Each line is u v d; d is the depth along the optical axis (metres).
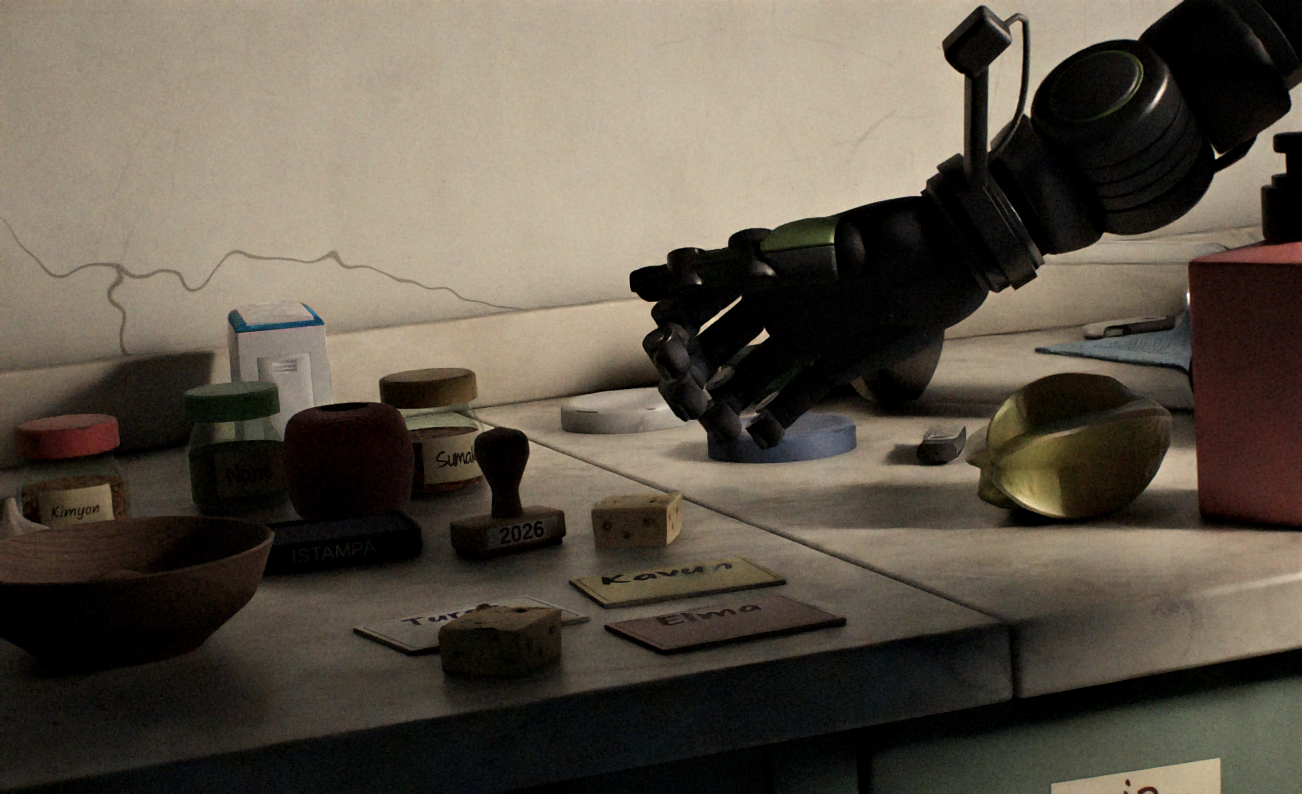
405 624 1.268
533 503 1.544
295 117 1.844
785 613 1.237
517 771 1.129
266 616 1.315
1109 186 1.256
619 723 1.143
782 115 1.970
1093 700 1.256
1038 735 1.248
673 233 1.950
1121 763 1.265
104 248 1.808
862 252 1.269
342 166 1.859
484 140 1.893
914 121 2.007
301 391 1.696
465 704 1.132
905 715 1.191
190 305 1.833
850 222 1.278
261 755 1.090
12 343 1.794
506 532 1.411
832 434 1.621
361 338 1.854
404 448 1.522
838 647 1.181
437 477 1.571
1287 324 1.330
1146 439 1.422
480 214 1.898
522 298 1.915
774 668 1.166
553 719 1.133
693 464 1.627
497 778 1.127
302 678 1.193
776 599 1.265
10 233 1.786
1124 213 1.267
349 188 1.863
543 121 1.906
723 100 1.952
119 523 1.329
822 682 1.175
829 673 1.175
